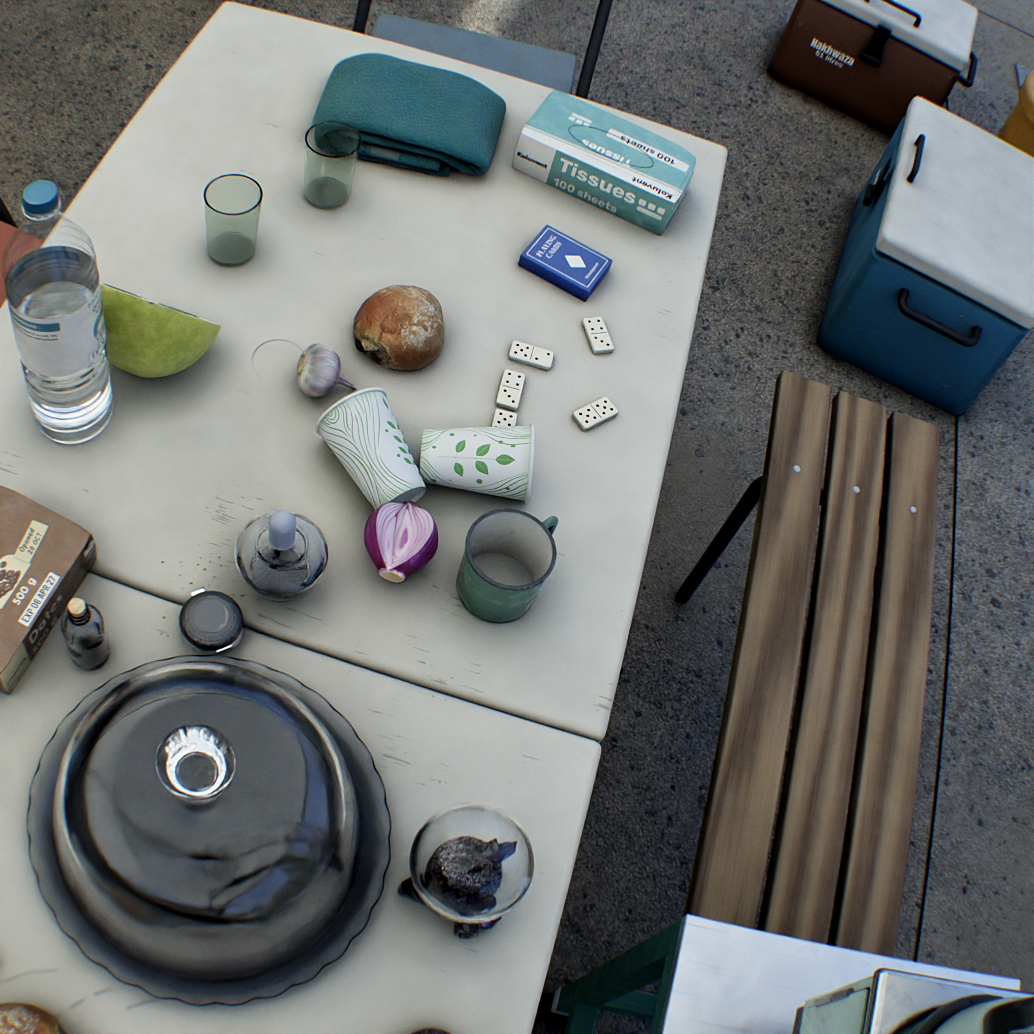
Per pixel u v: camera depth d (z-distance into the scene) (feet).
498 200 4.718
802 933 4.357
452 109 4.723
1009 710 6.832
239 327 4.134
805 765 4.749
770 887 4.461
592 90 9.071
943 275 7.117
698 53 9.671
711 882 4.408
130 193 4.373
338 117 4.572
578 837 3.427
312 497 3.837
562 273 4.485
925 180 7.494
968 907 6.090
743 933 3.706
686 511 7.113
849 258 8.086
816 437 5.678
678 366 4.441
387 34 6.591
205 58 4.872
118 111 7.983
